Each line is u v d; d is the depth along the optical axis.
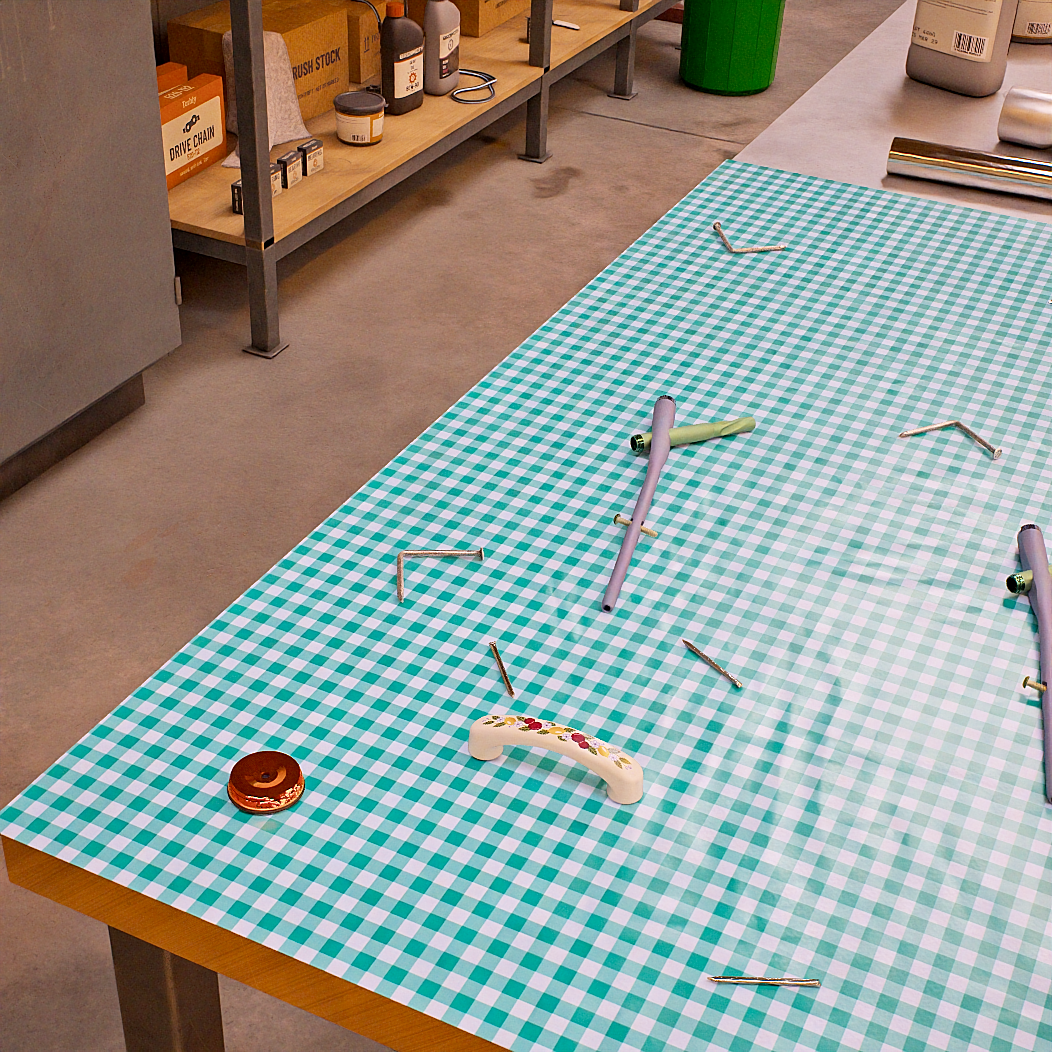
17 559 2.442
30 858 0.776
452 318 3.182
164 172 2.607
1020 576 0.957
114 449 2.718
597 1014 0.693
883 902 0.754
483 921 0.734
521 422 1.116
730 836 0.786
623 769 0.795
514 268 3.390
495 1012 0.692
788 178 1.520
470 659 0.893
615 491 1.046
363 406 2.875
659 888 0.755
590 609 0.937
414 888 0.749
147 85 2.509
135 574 2.421
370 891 0.747
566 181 3.810
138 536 2.506
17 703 2.165
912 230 1.427
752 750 0.839
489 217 3.612
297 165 3.118
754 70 4.336
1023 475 1.083
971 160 1.499
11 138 2.270
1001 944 0.735
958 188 1.520
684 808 0.801
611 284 1.309
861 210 1.461
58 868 0.769
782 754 0.838
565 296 3.286
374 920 0.732
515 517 1.015
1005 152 1.605
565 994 0.701
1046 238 1.423
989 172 1.495
